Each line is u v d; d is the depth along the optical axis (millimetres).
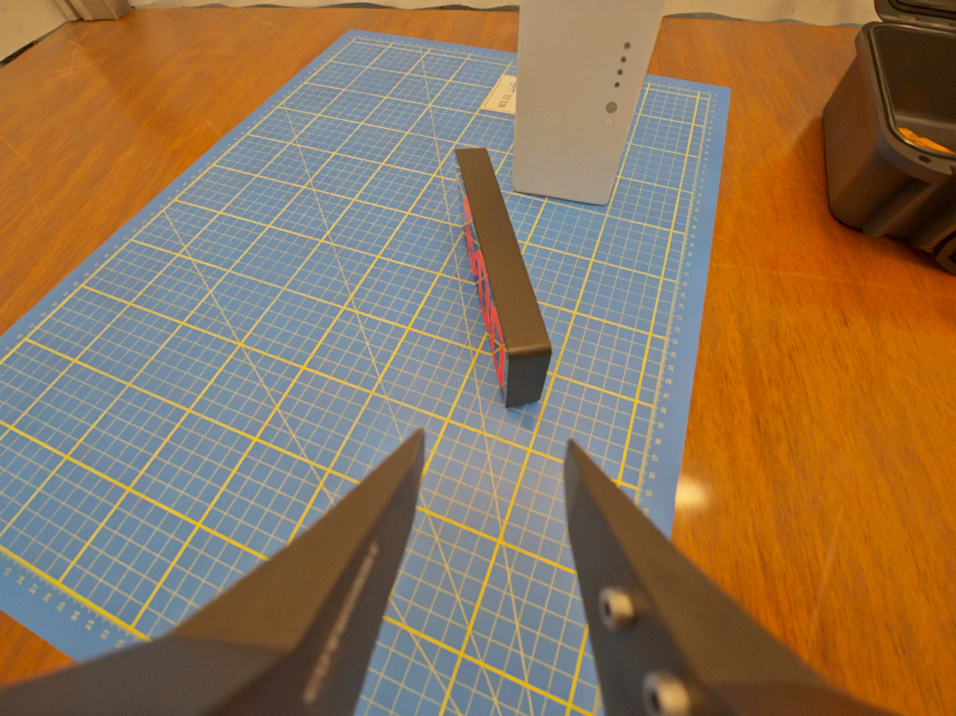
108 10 522
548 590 186
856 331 254
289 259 294
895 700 163
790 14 472
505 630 178
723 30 463
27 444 228
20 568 195
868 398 231
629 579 63
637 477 210
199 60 461
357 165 347
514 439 222
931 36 312
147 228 316
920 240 270
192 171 351
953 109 341
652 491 206
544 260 287
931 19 314
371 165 347
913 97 345
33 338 266
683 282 274
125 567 195
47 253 309
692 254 286
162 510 208
